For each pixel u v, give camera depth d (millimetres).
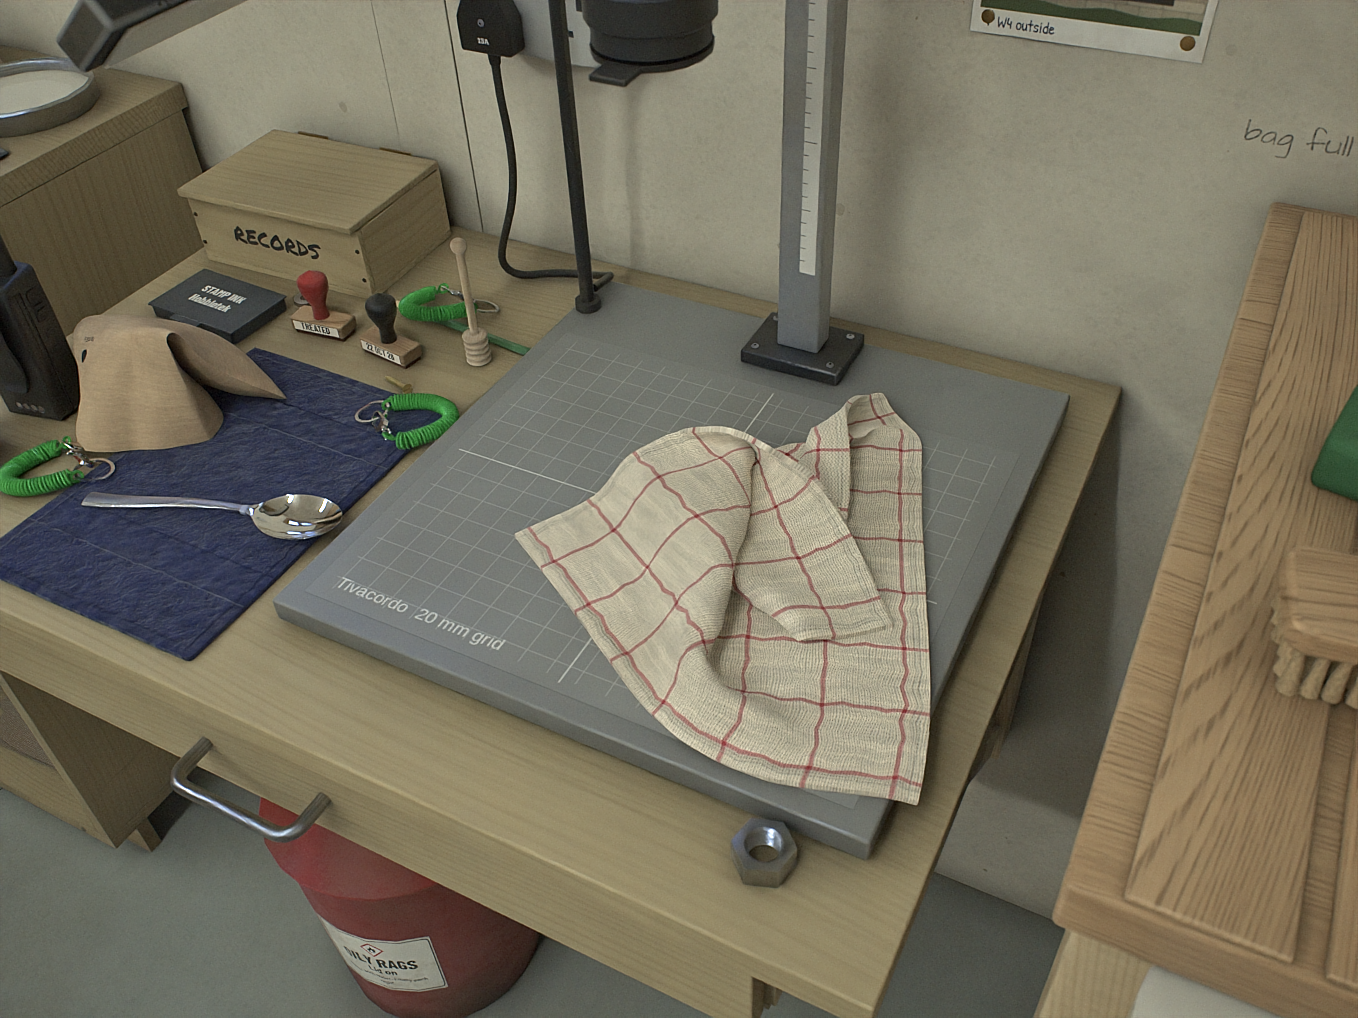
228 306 1017
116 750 1378
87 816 1438
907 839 628
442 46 1015
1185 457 929
